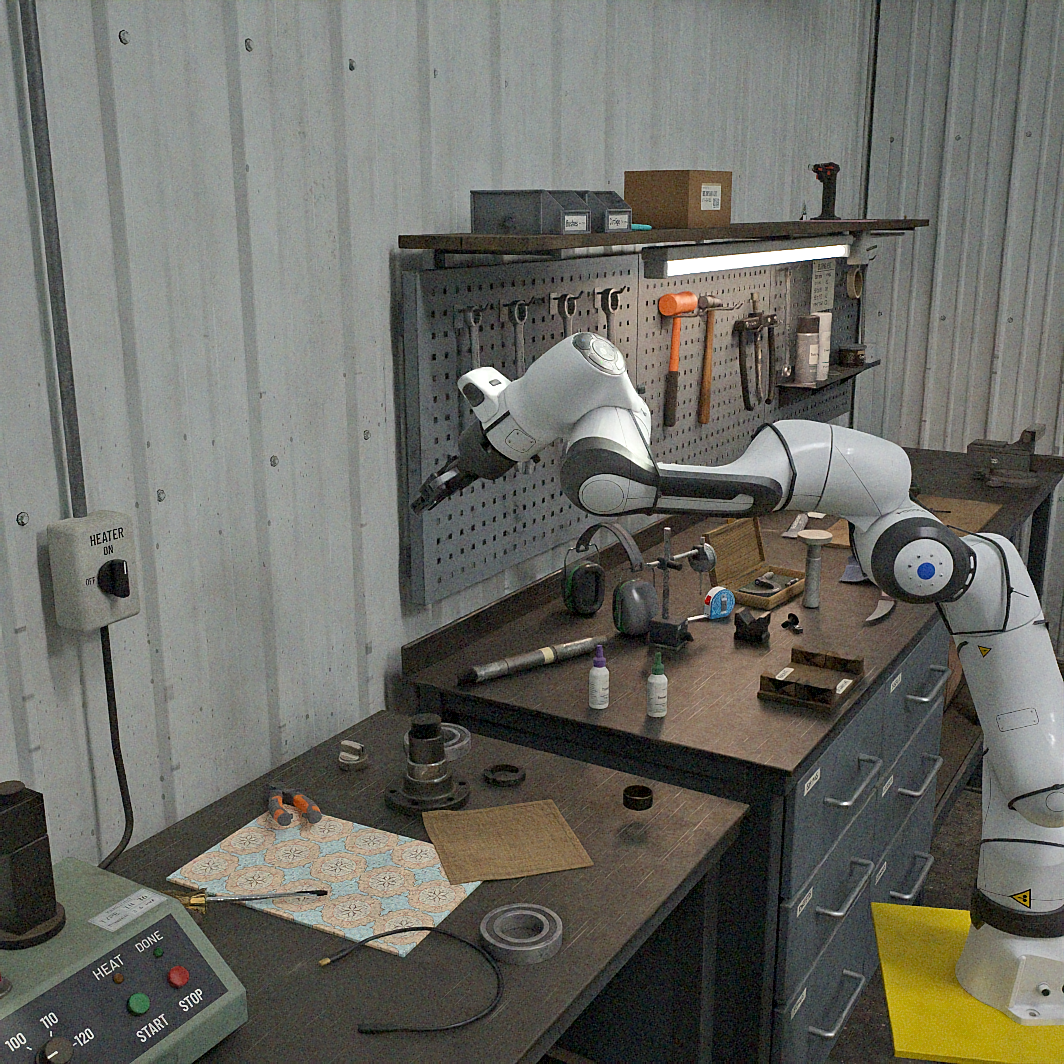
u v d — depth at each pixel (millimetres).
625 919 1534
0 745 1564
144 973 1262
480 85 2266
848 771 2202
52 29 1487
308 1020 1346
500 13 2259
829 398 4204
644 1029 2206
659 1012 2179
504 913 1513
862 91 4137
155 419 1711
